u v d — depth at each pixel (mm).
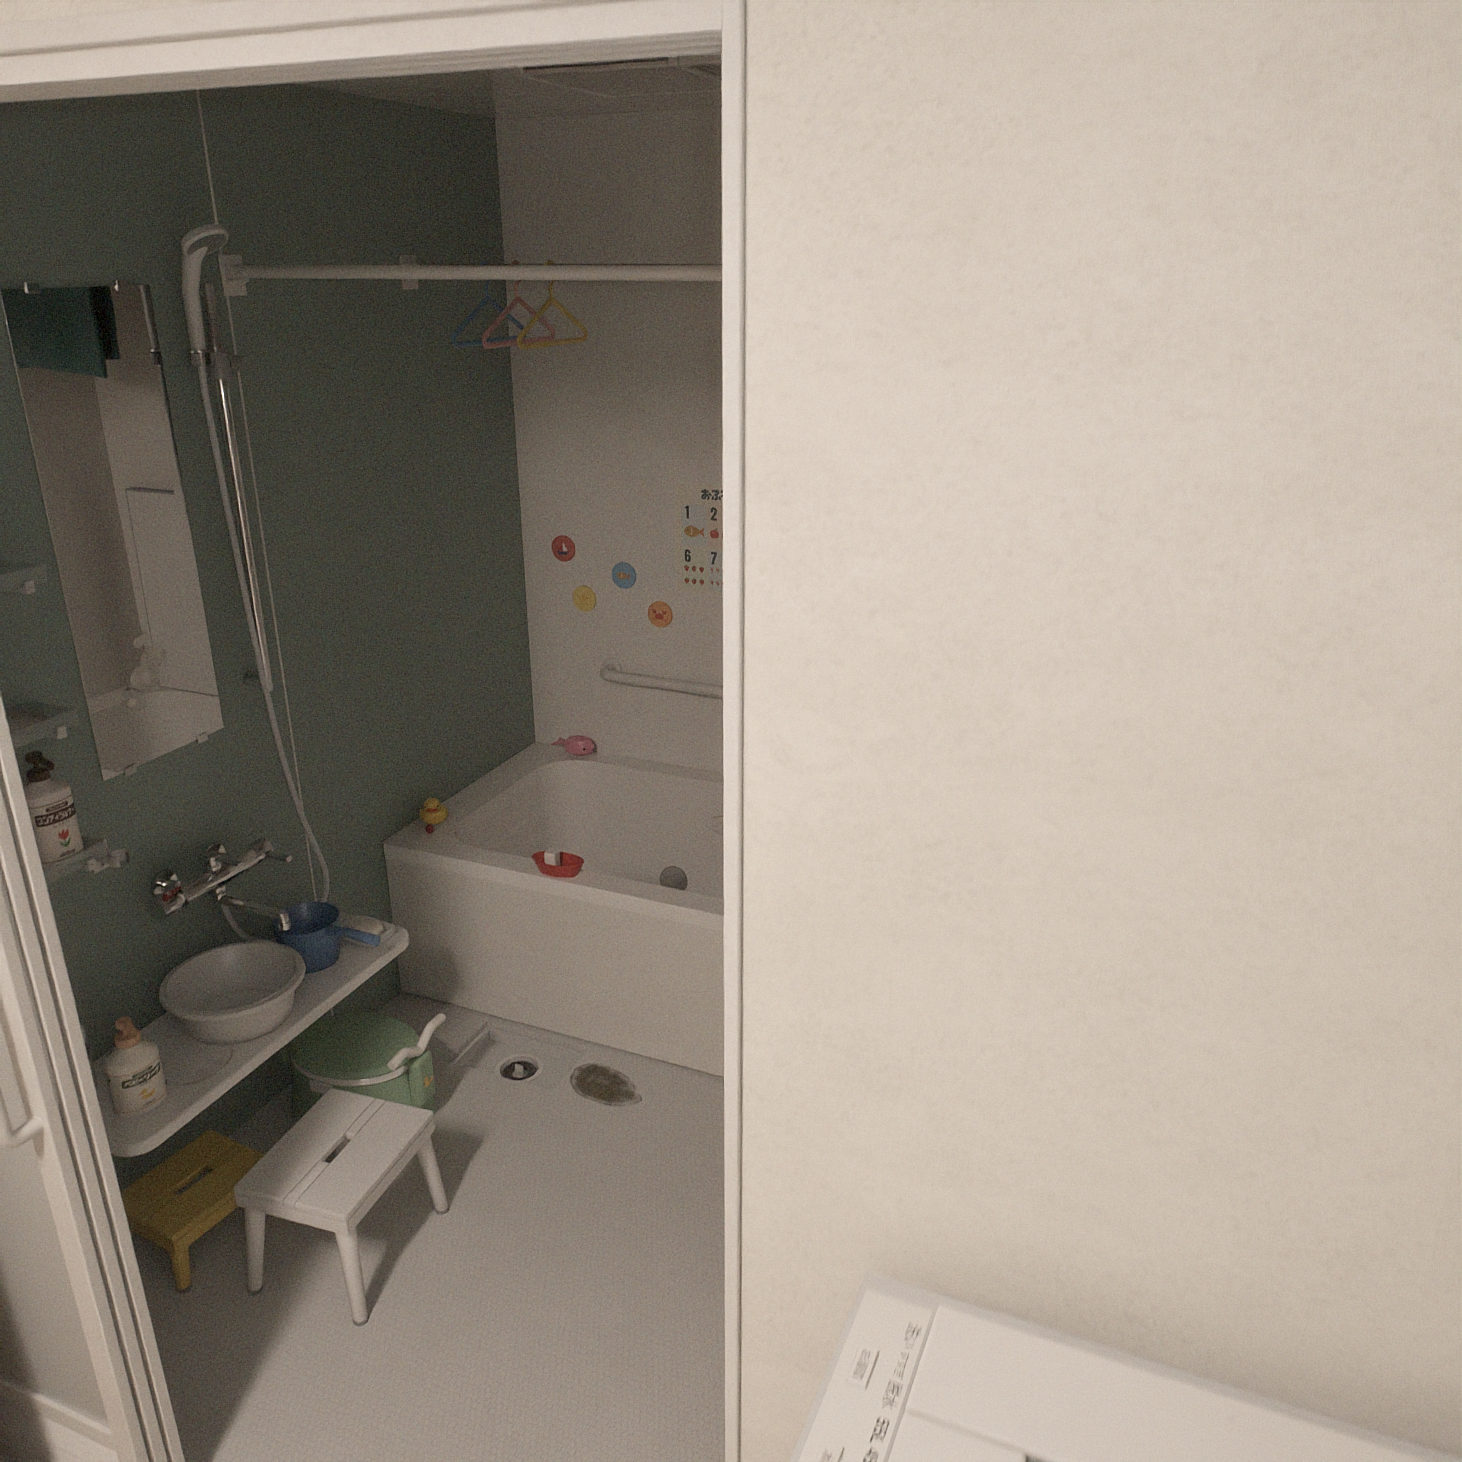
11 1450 1946
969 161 732
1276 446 720
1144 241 710
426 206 2857
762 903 982
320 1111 2392
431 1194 2451
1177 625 778
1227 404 723
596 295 3109
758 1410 1195
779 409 833
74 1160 1613
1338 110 653
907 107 736
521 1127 2720
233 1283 2308
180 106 2189
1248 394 717
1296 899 810
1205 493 745
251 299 2407
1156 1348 981
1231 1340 950
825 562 858
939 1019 954
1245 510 739
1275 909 817
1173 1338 971
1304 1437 856
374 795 2998
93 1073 2194
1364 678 746
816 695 898
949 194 743
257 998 2489
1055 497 781
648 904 2776
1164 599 776
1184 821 821
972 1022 943
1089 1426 865
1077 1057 917
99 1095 2207
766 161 779
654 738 3512
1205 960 850
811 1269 1101
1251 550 746
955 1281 1039
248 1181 2211
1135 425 747
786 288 802
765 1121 1061
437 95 2610
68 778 2176
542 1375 2116
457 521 3152
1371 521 714
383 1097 2637
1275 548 740
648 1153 2640
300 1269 2339
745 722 930
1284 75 657
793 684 902
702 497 3187
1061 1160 954
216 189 2289
